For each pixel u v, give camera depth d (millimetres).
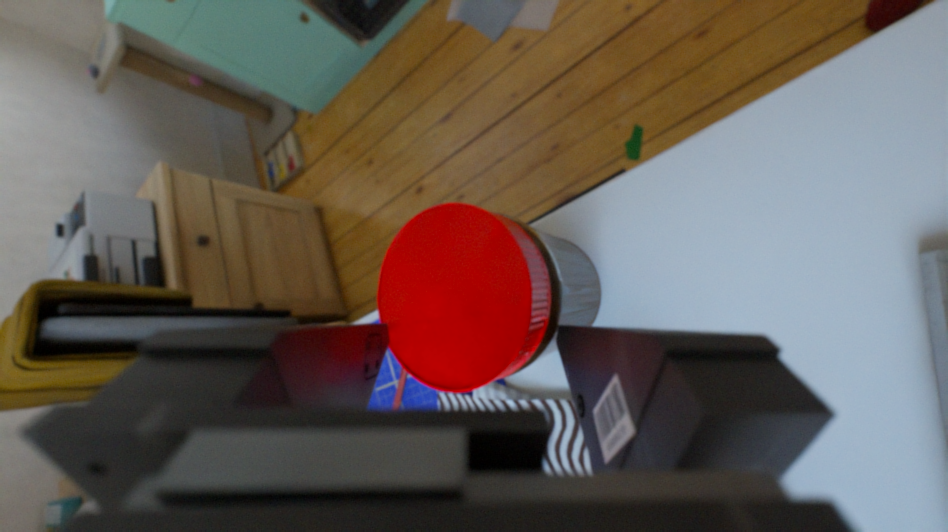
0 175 1151
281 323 866
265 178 1907
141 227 1047
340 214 1579
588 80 1051
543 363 283
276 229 1378
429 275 157
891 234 190
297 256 1404
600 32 1041
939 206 182
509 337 136
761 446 65
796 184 211
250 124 1965
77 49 1499
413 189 1371
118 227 1001
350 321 1505
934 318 176
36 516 934
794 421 62
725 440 64
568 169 1065
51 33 1431
